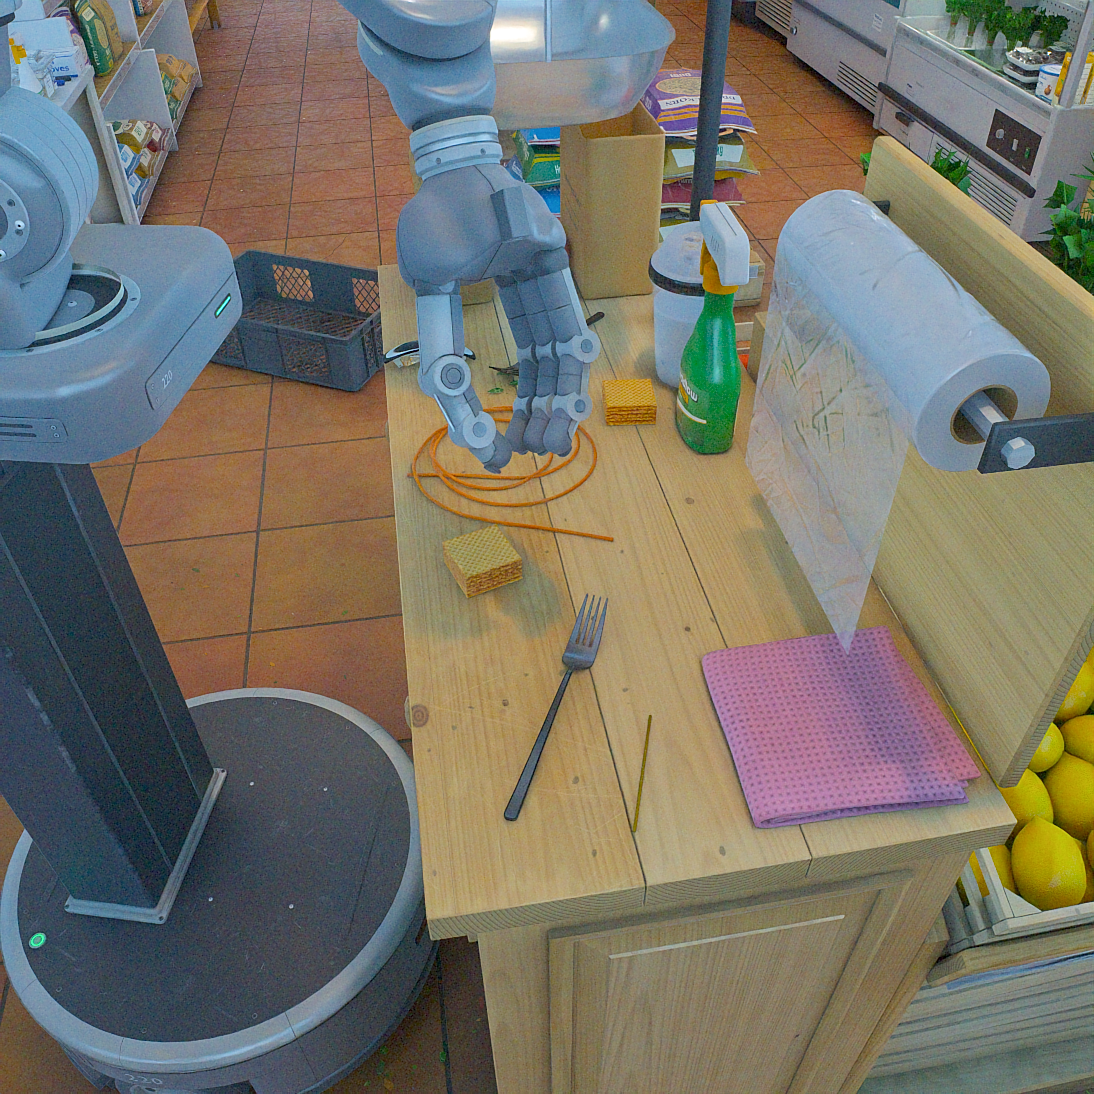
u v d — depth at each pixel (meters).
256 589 2.096
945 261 0.651
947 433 0.535
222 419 2.592
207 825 1.355
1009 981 1.058
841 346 0.615
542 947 0.692
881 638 0.749
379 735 1.473
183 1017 1.153
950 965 0.817
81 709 1.041
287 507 2.307
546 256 0.645
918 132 3.882
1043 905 0.788
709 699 0.728
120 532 2.244
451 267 0.619
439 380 0.645
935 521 0.708
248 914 1.254
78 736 1.038
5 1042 1.378
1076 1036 1.244
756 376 1.053
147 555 2.183
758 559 0.845
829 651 0.745
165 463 2.446
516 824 0.649
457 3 0.591
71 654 1.015
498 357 1.105
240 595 2.082
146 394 0.744
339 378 2.670
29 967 1.199
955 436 0.537
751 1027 0.847
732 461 0.952
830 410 0.868
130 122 3.645
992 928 0.774
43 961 1.205
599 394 1.045
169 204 3.728
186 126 4.438
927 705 0.709
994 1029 1.168
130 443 0.750
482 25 0.602
